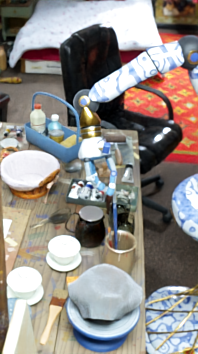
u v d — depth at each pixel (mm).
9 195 1823
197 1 5362
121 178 1883
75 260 1459
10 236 1592
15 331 746
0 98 3327
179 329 1700
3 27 5822
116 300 1075
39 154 1903
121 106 2990
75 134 2084
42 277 1420
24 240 1583
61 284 1388
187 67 1236
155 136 2549
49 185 1742
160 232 2606
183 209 1357
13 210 1723
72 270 1439
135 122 2790
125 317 1136
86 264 1459
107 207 1667
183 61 1224
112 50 2779
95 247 1529
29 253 1523
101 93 1284
